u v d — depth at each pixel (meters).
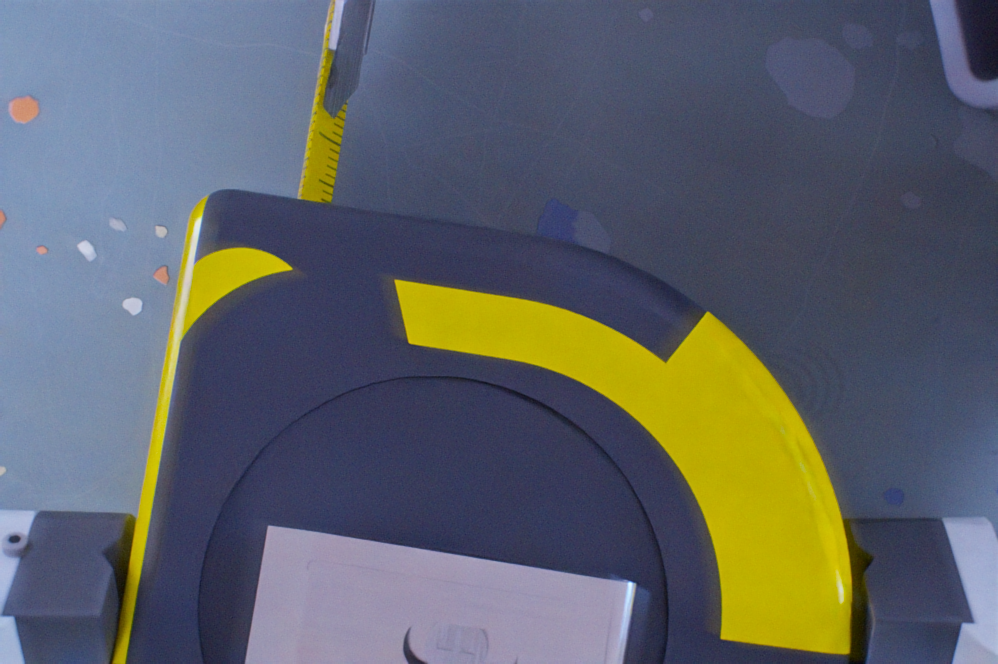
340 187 0.207
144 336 0.207
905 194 0.204
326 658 0.158
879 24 0.205
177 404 0.165
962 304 0.203
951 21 0.182
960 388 0.202
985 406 0.202
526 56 0.207
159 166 0.209
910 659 0.162
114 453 0.206
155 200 0.208
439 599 0.158
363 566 0.159
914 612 0.160
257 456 0.165
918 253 0.203
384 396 0.165
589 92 0.207
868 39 0.205
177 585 0.164
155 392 0.207
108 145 0.209
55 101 0.210
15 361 0.208
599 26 0.207
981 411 0.202
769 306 0.204
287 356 0.165
